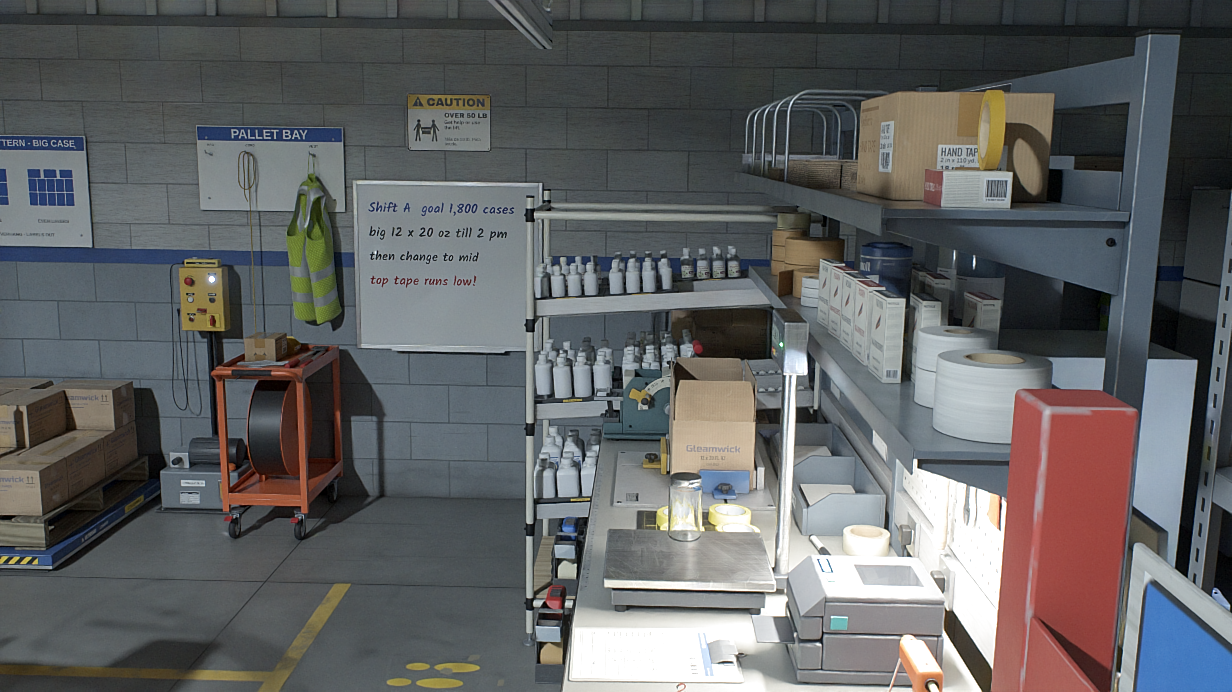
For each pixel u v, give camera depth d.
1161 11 5.357
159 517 5.496
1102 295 5.485
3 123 5.585
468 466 5.837
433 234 5.610
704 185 5.539
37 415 5.184
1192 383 2.849
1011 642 0.430
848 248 5.575
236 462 5.603
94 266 5.703
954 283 3.069
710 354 5.007
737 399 3.062
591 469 4.095
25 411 5.093
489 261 5.626
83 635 4.169
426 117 5.517
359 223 5.610
